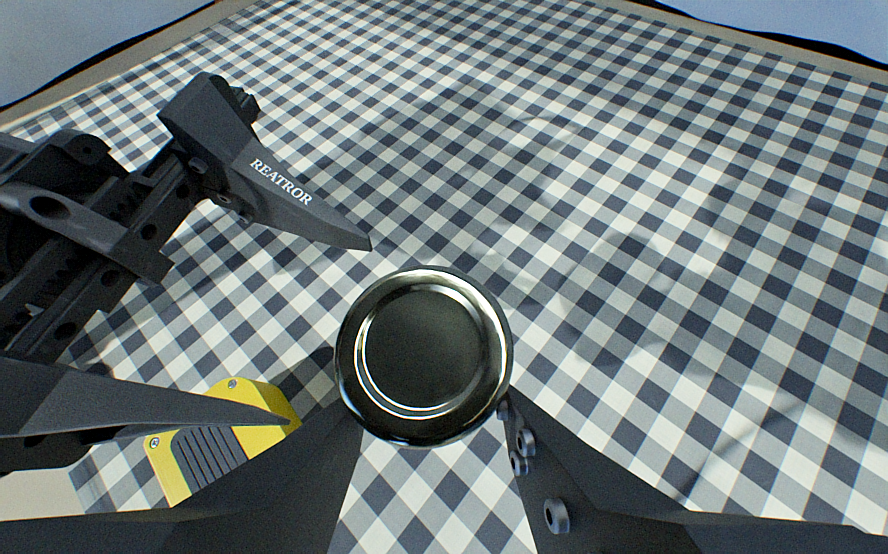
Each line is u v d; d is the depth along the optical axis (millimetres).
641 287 259
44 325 112
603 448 211
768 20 390
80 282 119
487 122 363
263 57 464
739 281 255
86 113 435
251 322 273
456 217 306
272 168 133
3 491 229
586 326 248
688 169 310
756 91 351
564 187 312
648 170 313
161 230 139
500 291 267
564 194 308
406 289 97
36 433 91
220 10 544
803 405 213
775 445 204
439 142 354
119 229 118
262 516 60
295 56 458
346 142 367
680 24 420
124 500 219
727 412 215
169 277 301
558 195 308
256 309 278
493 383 84
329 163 353
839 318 236
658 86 367
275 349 260
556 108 364
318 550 82
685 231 279
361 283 282
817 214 276
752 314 242
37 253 110
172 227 151
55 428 91
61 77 1958
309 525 77
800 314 240
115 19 503
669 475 201
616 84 375
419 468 214
